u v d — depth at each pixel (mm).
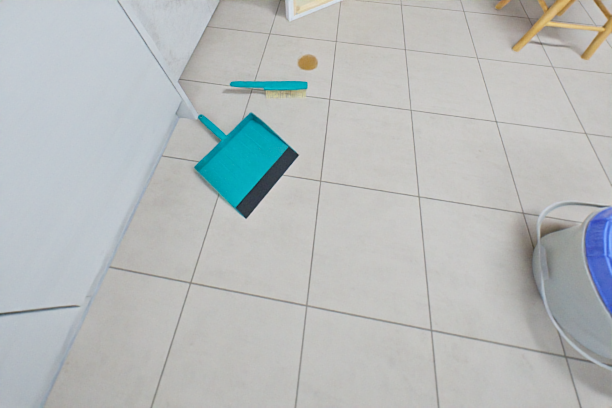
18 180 426
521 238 794
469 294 717
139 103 684
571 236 675
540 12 1387
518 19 1354
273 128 992
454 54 1213
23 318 461
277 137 964
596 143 971
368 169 908
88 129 543
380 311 695
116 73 596
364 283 729
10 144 408
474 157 936
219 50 1213
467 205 845
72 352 646
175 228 800
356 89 1097
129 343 656
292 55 1200
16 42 399
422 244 783
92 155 560
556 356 650
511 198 859
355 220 818
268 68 1156
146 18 792
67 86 487
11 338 445
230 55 1196
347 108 1045
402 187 875
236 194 854
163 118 796
